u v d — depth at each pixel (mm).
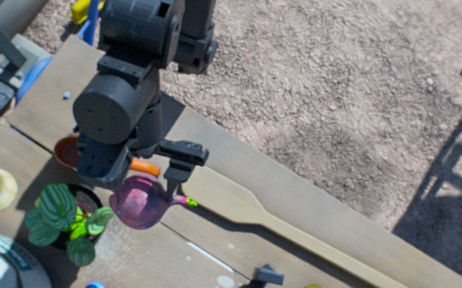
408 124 1670
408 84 1701
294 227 865
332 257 855
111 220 870
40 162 886
